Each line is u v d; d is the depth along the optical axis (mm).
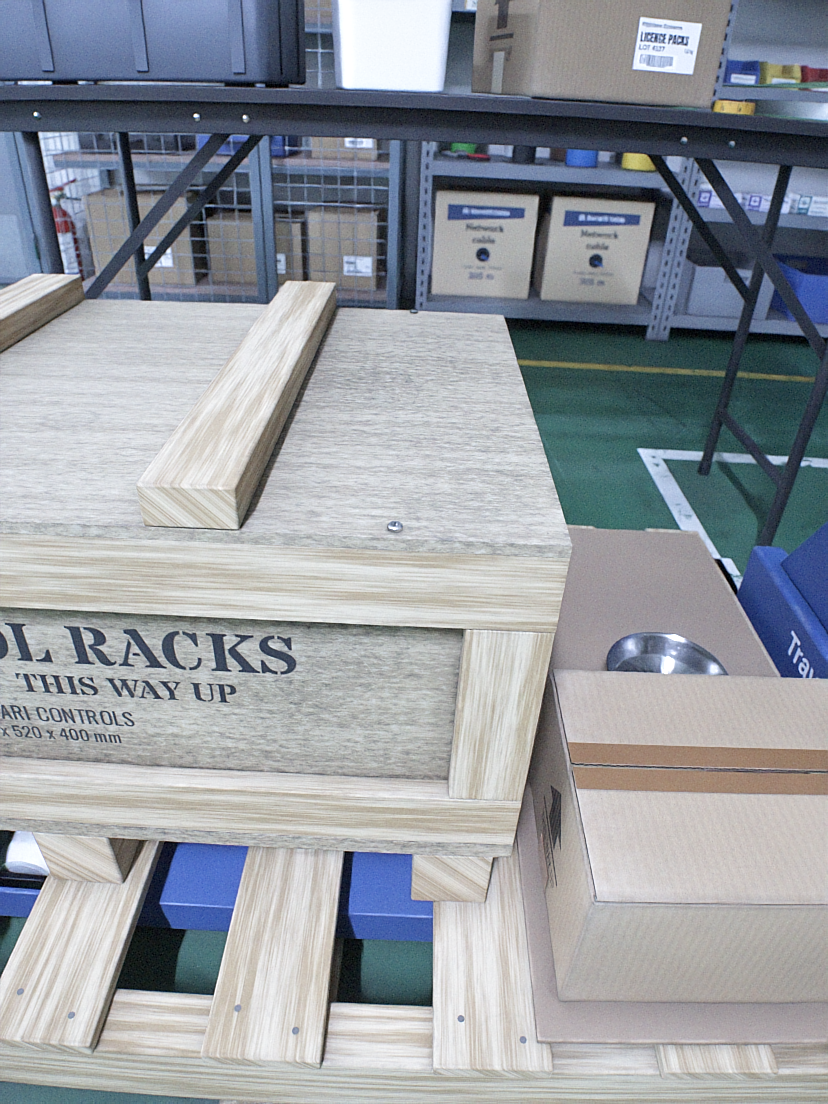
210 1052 545
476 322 838
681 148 996
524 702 513
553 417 1976
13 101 976
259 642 512
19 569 457
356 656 518
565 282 2630
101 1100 616
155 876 715
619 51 997
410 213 2818
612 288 2640
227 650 518
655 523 1516
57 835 618
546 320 2800
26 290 783
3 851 752
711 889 503
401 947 750
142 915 706
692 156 1001
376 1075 567
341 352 727
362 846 613
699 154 999
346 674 528
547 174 2334
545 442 1836
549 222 2549
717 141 989
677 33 998
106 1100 617
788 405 2145
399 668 524
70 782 575
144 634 511
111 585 462
